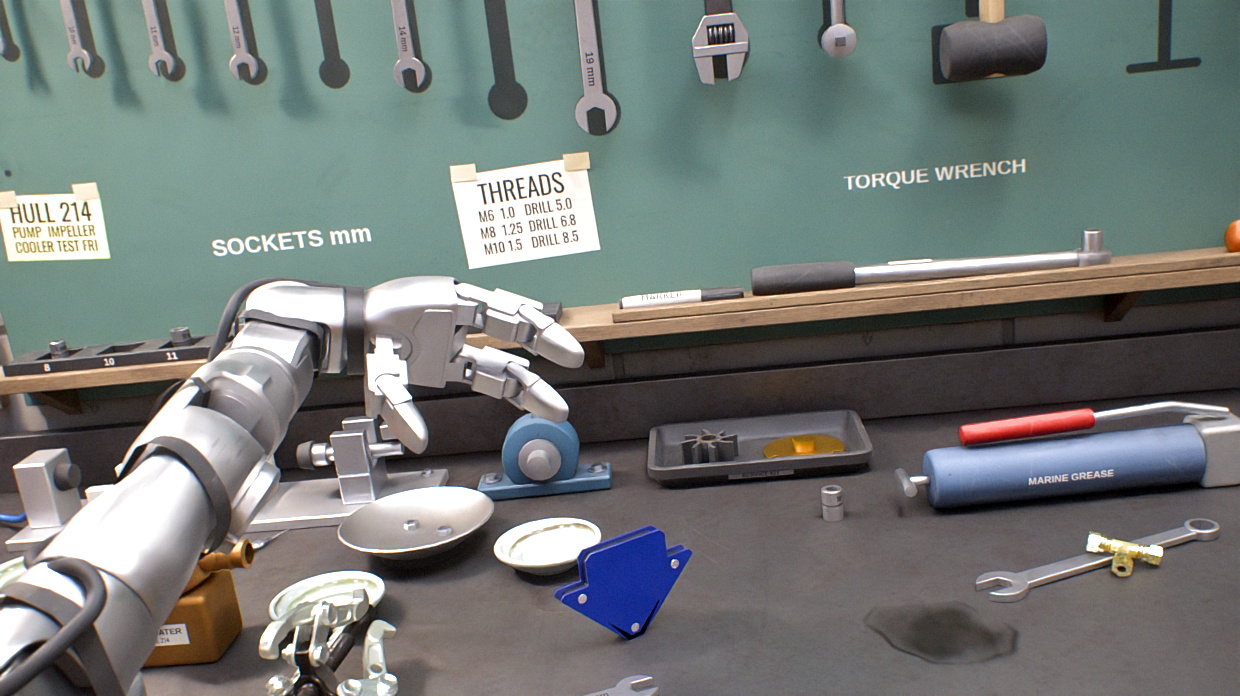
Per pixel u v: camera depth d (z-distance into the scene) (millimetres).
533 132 1254
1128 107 1219
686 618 919
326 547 1130
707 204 1269
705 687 820
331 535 1157
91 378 1260
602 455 1295
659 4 1209
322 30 1232
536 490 1193
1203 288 1272
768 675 827
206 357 1258
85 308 1336
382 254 1302
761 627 893
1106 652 809
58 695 482
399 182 1277
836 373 1299
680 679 834
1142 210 1250
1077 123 1226
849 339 1329
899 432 1265
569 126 1250
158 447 598
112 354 1265
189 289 1324
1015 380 1293
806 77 1224
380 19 1226
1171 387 1287
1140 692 760
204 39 1240
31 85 1263
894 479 1142
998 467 1034
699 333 1313
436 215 1286
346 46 1235
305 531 1174
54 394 1319
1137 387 1289
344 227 1294
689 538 1061
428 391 1370
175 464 583
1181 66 1204
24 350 1355
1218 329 1270
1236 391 1276
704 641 881
